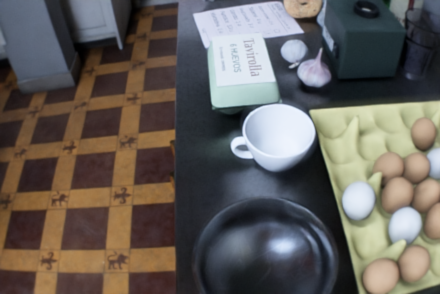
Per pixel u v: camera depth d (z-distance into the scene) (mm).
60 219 1471
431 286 393
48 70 1954
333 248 378
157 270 1314
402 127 542
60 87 2043
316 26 775
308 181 516
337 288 411
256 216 445
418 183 472
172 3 2607
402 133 534
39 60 1893
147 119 1825
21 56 1853
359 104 610
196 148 567
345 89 636
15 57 1851
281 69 679
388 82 645
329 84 647
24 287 1260
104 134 1778
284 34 755
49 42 1816
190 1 877
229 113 597
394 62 623
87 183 1590
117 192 1551
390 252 392
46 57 1886
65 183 1595
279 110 535
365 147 539
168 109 1862
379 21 587
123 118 1842
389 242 431
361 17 596
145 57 2171
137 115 1849
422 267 360
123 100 1931
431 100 610
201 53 726
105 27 2147
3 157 1721
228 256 434
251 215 443
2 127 1872
